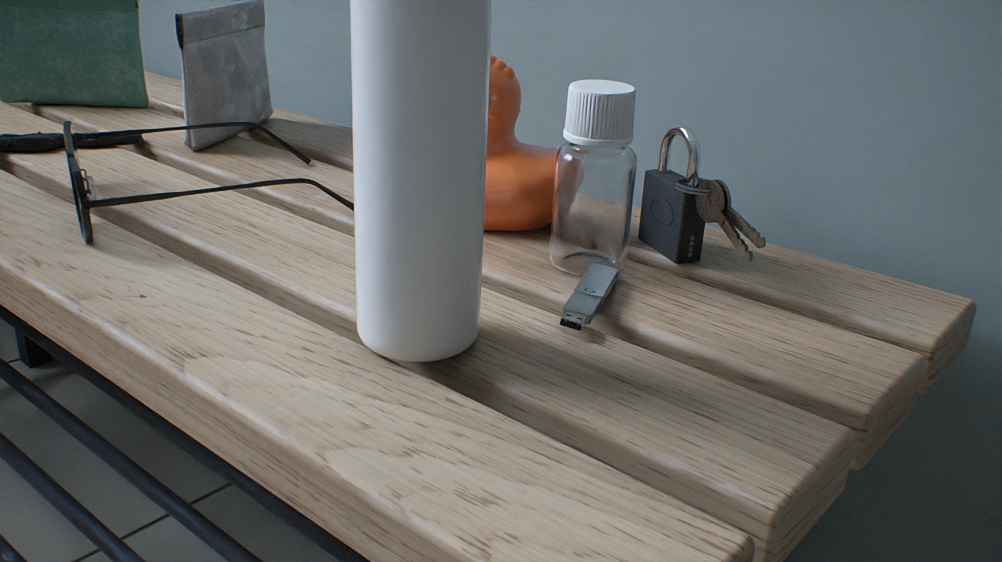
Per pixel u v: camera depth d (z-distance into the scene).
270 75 0.782
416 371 0.368
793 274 0.451
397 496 0.270
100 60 0.709
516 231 0.493
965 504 0.482
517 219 0.479
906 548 0.511
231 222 0.487
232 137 0.655
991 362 0.453
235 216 0.496
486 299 0.406
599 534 0.257
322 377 0.334
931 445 0.485
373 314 0.340
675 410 0.323
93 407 1.141
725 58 0.502
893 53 0.444
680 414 0.321
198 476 1.016
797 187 0.495
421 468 0.283
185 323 0.371
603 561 0.247
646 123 0.547
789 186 0.498
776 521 0.274
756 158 0.506
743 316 0.401
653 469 0.299
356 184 0.329
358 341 0.389
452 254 0.329
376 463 0.285
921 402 0.482
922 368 0.371
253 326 0.371
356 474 0.279
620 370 0.349
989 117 0.424
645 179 0.474
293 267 0.432
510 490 0.275
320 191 0.544
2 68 0.712
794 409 0.327
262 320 0.377
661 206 0.463
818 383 0.346
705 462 0.293
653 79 0.536
